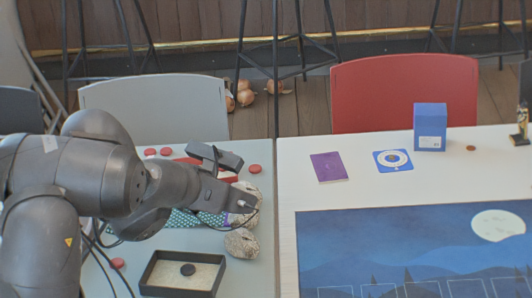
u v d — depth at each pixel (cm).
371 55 404.5
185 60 406.0
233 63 406.8
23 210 109.0
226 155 166.6
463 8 391.9
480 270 163.1
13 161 115.6
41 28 397.6
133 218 152.7
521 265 163.5
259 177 195.8
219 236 178.1
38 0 390.1
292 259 170.1
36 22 395.9
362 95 232.8
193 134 234.3
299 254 171.0
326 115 364.7
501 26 371.9
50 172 114.6
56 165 114.8
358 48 402.5
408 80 232.0
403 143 203.8
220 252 173.6
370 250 170.5
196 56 404.9
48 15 394.0
